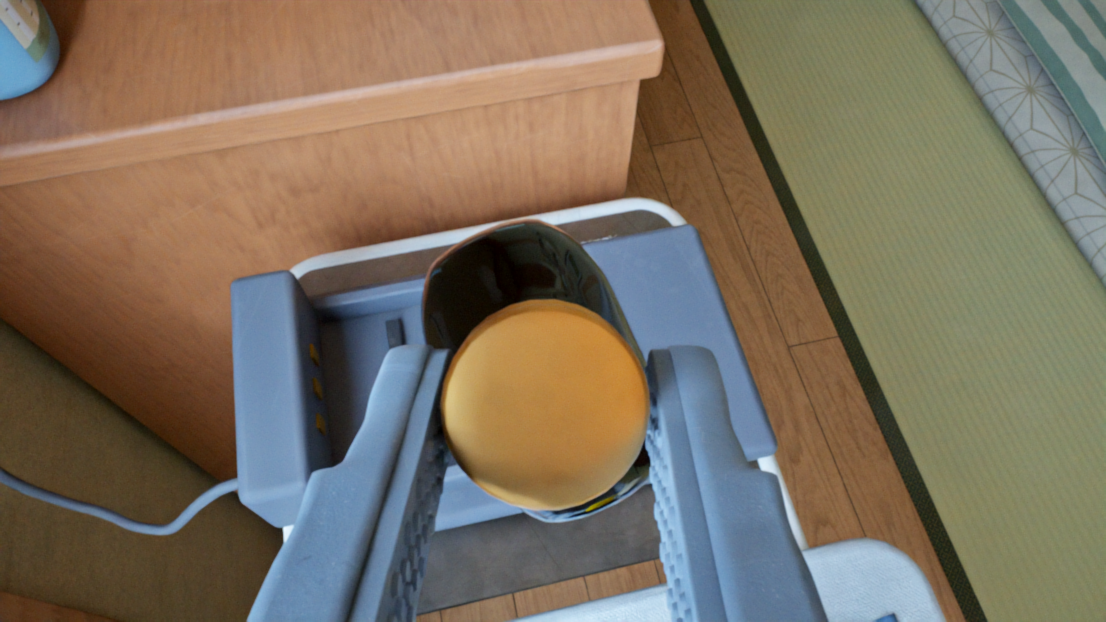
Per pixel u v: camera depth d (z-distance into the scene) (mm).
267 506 369
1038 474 1232
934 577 1158
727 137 1550
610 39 447
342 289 478
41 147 411
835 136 1553
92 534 628
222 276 557
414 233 564
